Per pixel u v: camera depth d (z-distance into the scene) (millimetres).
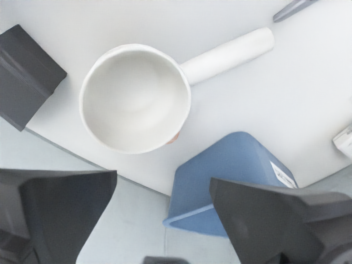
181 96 184
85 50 188
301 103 236
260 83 217
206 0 151
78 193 68
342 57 176
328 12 141
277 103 239
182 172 332
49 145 310
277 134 287
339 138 278
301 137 292
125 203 373
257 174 212
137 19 165
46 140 309
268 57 190
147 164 358
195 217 356
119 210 355
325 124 266
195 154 330
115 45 185
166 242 392
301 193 52
